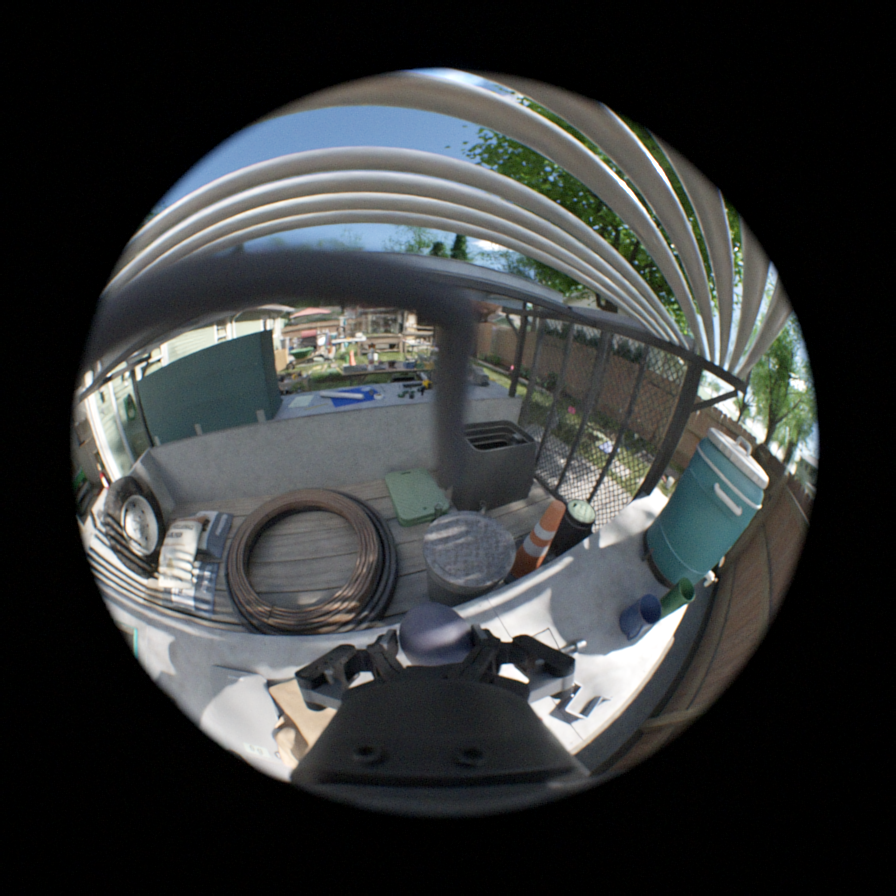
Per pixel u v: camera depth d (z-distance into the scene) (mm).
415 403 1344
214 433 870
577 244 205
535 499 1449
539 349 1403
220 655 134
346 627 603
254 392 920
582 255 223
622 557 476
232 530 894
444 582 610
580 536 953
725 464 225
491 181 104
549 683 53
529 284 915
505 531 756
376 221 198
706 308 127
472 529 766
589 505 1030
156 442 611
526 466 1309
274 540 944
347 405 1249
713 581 225
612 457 1013
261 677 145
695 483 326
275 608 541
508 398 1595
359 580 748
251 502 1121
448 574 602
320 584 810
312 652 251
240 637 204
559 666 59
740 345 110
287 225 145
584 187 1084
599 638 288
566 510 1017
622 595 370
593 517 953
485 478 1207
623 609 335
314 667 62
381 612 716
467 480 1204
